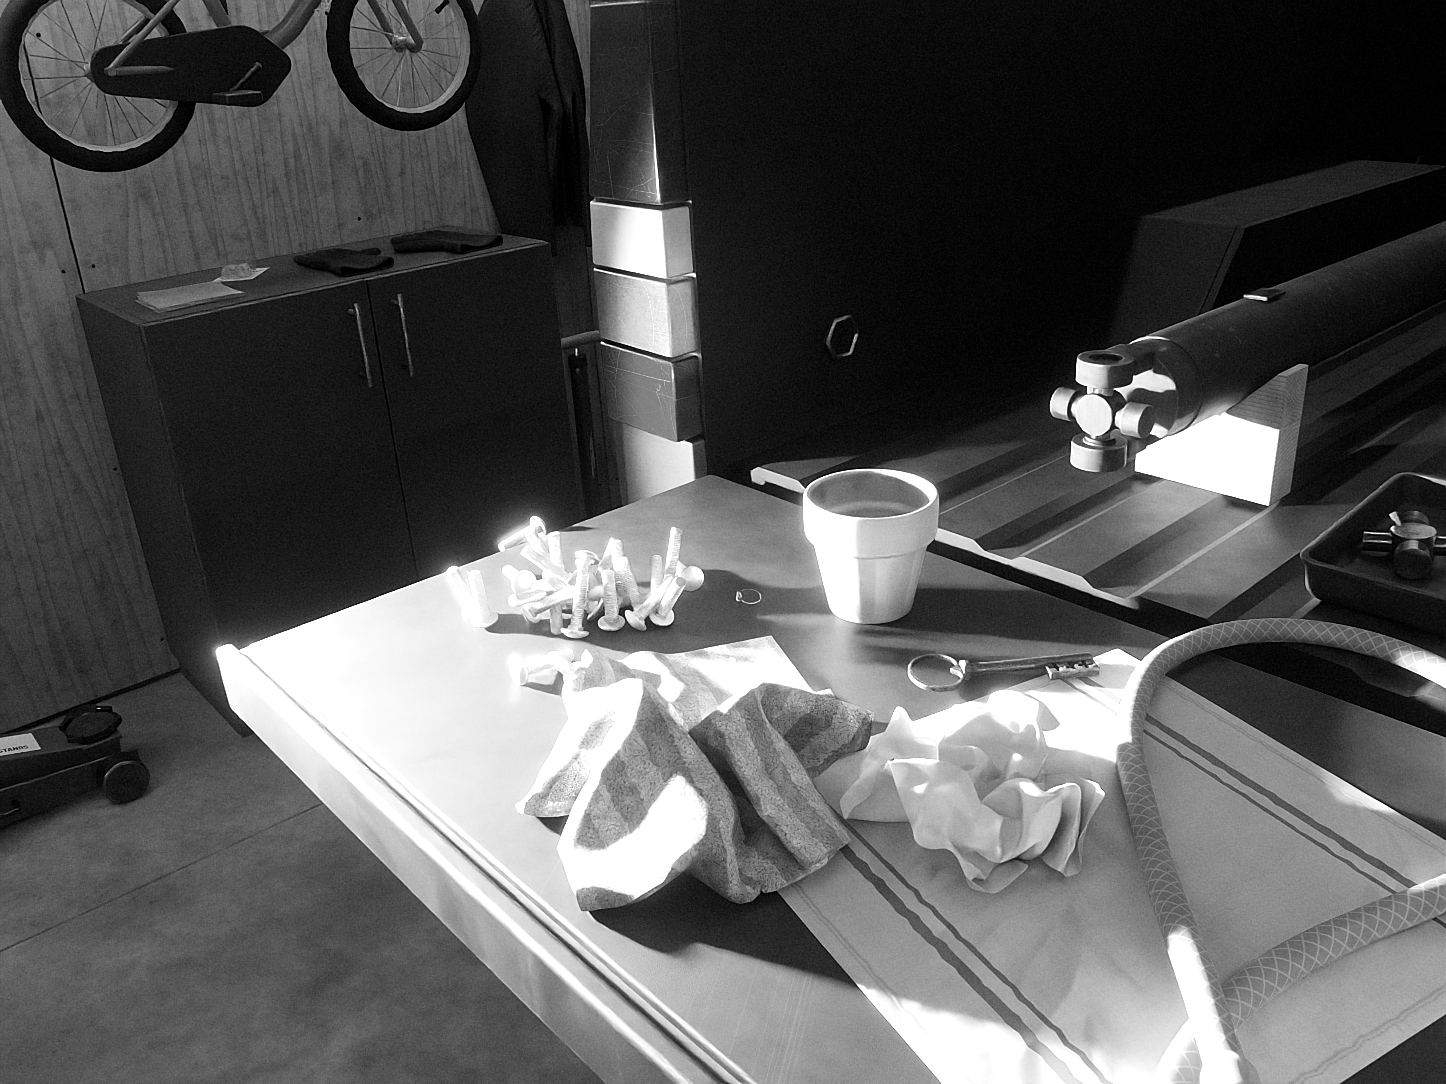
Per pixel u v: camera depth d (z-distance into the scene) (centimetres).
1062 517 109.6
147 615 265.5
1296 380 104.1
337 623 96.5
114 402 238.4
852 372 136.5
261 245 260.0
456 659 89.9
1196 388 97.5
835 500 94.8
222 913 197.4
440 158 282.7
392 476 247.6
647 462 130.1
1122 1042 53.3
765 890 63.8
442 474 255.6
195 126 243.7
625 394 127.2
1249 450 107.3
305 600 242.0
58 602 251.5
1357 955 57.1
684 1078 53.2
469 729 80.9
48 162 227.2
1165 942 56.1
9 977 184.9
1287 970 54.6
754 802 66.1
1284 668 85.4
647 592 96.2
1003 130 142.8
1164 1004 55.2
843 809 69.0
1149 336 100.2
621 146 114.4
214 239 252.9
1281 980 54.4
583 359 288.2
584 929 62.4
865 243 132.0
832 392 135.1
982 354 152.3
